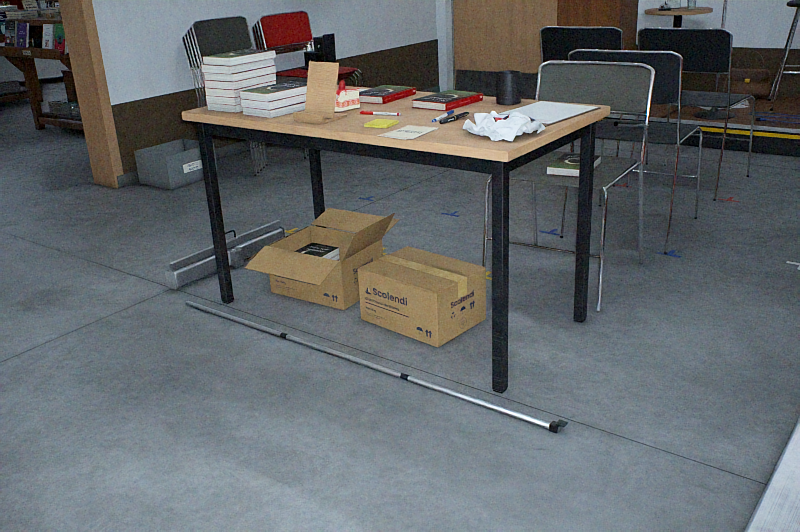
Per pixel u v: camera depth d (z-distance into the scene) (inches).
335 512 72.29
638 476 74.93
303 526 70.74
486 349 100.05
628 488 73.37
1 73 343.18
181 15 187.28
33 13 239.31
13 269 135.52
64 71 254.68
